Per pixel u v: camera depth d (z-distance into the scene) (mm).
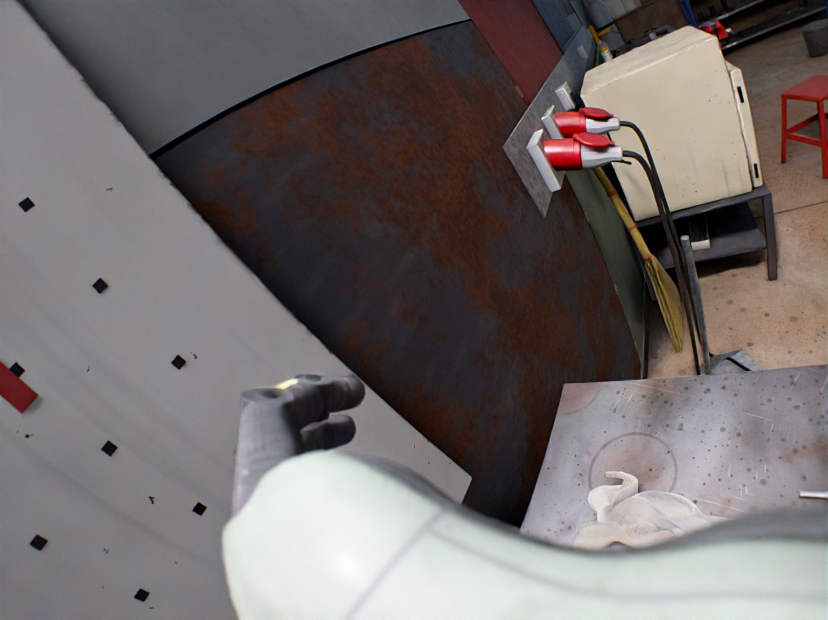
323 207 346
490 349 506
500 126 666
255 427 72
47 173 163
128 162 202
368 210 387
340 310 343
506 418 511
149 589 165
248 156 295
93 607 139
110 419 176
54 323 161
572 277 790
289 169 324
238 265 257
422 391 401
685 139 1025
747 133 884
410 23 516
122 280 195
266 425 73
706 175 1066
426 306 427
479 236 532
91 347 176
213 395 228
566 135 852
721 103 870
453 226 490
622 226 1373
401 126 450
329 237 346
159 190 218
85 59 193
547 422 603
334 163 363
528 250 643
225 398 234
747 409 346
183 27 253
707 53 792
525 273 618
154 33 233
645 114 1045
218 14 279
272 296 273
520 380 553
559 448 512
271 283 297
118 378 185
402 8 509
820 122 1070
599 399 528
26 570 120
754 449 309
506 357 532
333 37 387
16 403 138
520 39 941
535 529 434
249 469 56
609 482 417
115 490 169
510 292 570
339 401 123
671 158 1102
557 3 1834
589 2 2703
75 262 174
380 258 389
